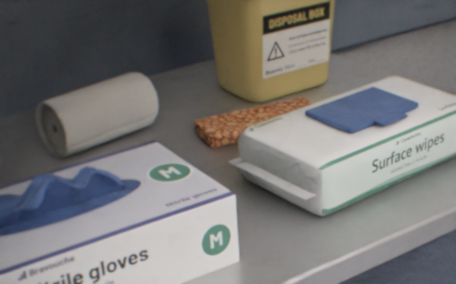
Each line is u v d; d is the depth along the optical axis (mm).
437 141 766
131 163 673
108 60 1021
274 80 912
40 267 554
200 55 1100
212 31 921
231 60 913
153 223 595
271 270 646
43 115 805
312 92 947
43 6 942
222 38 910
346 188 705
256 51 884
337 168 691
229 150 822
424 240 716
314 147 707
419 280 1186
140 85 835
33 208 580
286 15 883
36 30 948
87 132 797
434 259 1231
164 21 1047
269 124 747
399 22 1297
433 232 720
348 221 708
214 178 773
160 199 623
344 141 717
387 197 742
